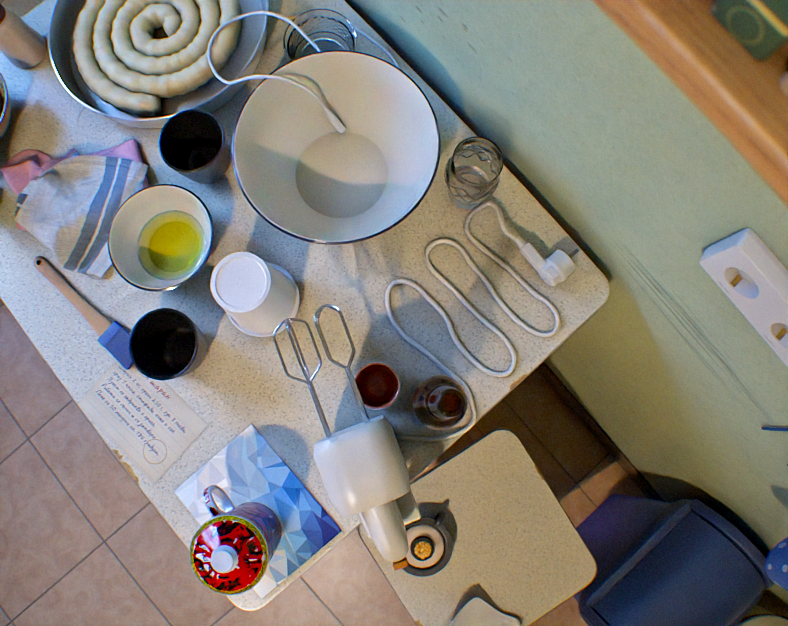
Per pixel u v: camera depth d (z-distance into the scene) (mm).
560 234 824
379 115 812
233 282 666
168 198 787
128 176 803
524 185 880
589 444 1522
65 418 1499
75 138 829
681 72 211
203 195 820
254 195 736
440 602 1032
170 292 800
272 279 674
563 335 803
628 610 1036
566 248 821
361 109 814
